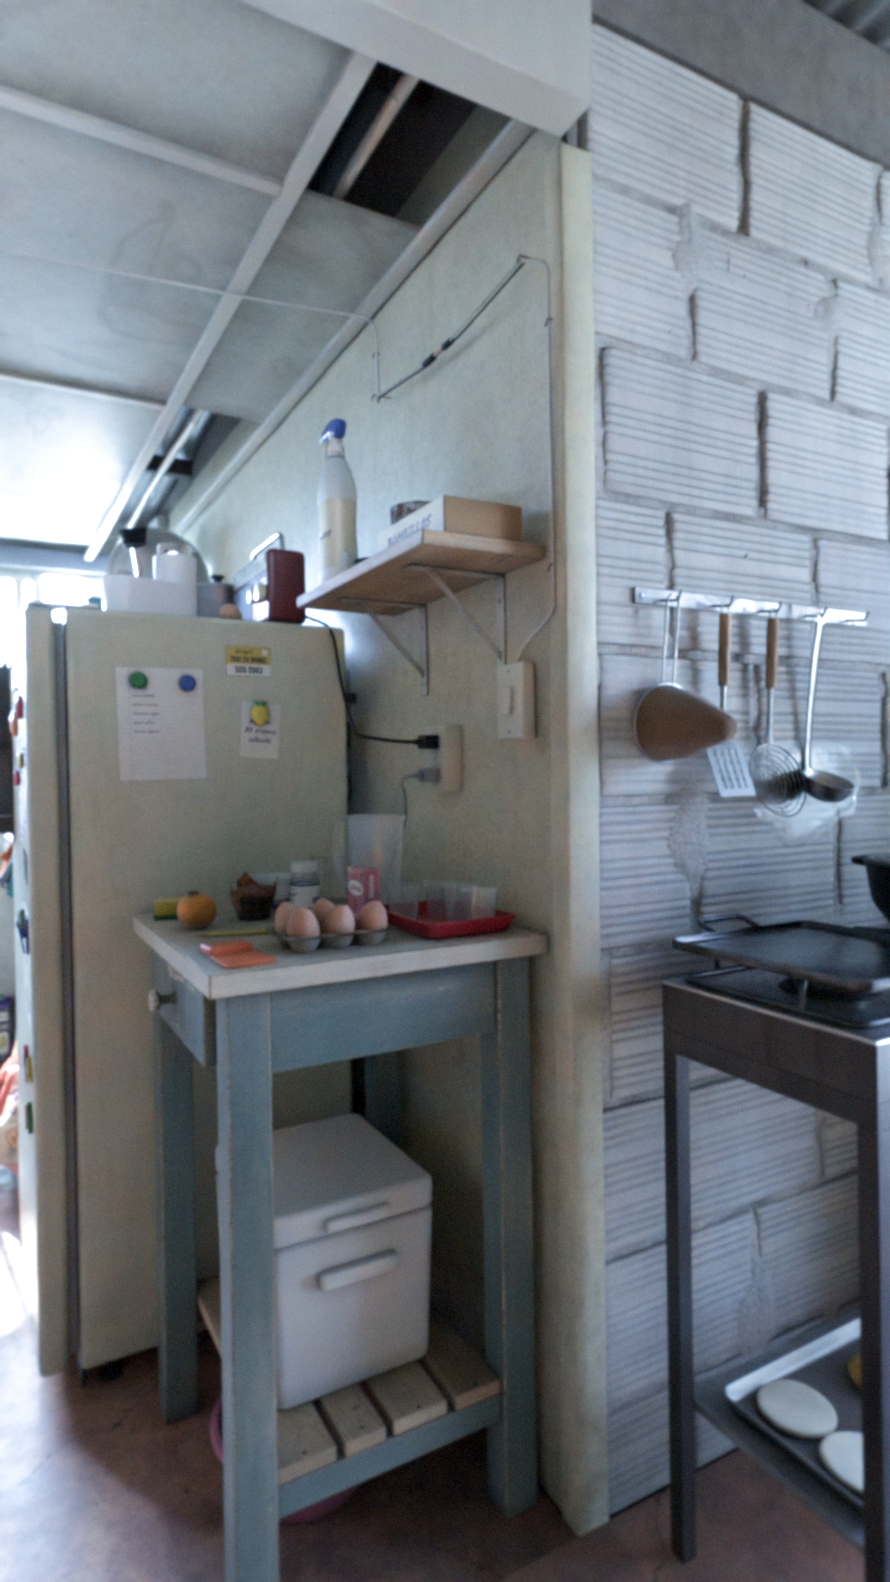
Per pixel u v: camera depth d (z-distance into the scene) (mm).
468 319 1351
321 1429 1167
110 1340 1527
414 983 1185
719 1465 1351
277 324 1781
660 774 1298
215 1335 1371
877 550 1538
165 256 1547
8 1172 2389
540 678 1267
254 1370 1073
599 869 1242
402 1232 1277
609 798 1258
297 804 1684
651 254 1279
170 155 1284
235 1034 1058
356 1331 1247
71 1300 1507
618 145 1247
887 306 1543
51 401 2132
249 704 1636
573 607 1211
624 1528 1241
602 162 1236
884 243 1537
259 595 1688
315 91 1182
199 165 1306
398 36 1028
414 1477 1335
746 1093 1389
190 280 1621
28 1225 1674
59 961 1483
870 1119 920
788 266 1424
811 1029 982
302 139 1270
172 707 1568
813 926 1312
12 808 1867
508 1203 1252
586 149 1226
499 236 1336
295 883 1463
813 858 1463
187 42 1103
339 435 1539
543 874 1272
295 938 1124
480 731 1417
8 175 1339
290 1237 1193
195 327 1789
